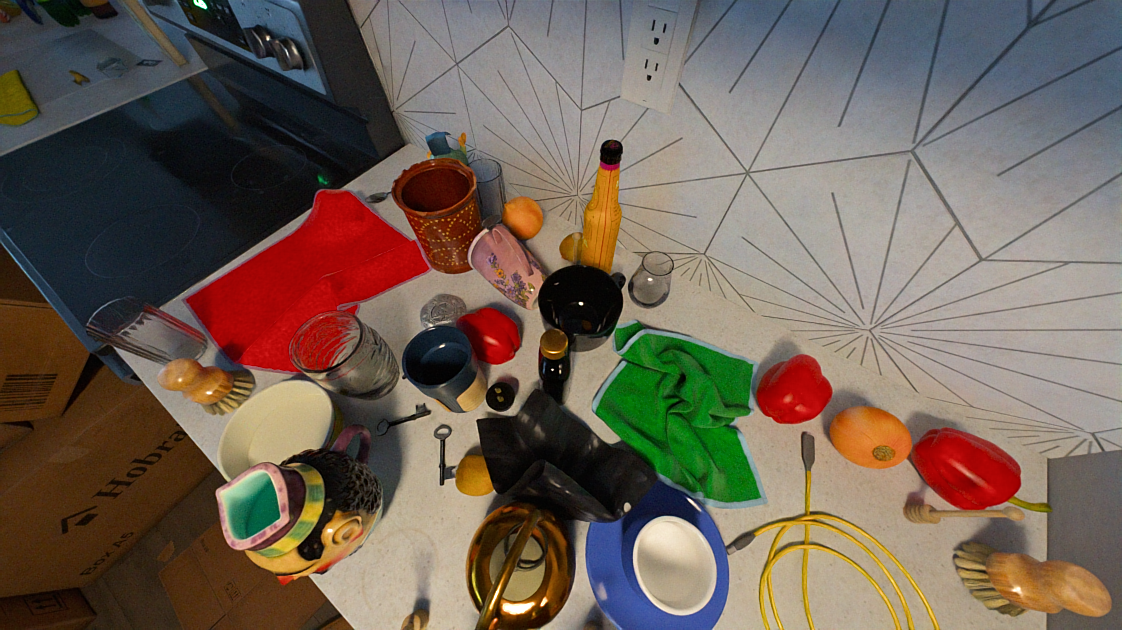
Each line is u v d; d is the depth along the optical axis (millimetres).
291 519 272
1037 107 251
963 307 371
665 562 367
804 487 424
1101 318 313
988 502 369
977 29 242
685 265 561
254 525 320
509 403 447
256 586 1120
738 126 372
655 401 470
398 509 416
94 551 1088
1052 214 284
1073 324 327
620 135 461
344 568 387
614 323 447
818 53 296
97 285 589
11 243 642
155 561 1164
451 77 563
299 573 306
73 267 609
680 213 495
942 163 300
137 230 653
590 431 451
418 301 566
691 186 454
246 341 531
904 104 288
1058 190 273
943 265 354
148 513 1175
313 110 775
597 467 424
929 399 477
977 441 388
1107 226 272
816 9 279
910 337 429
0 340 786
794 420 422
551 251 617
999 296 345
